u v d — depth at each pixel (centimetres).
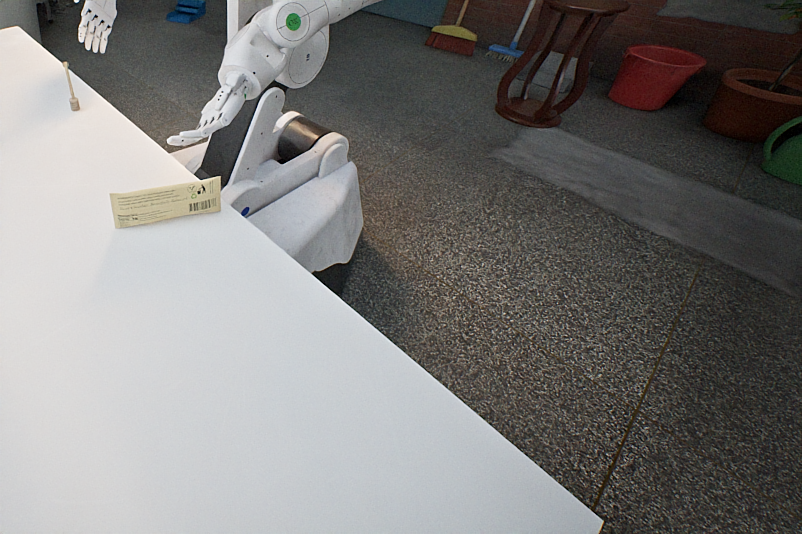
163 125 217.2
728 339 112.3
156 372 41.9
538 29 188.7
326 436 36.6
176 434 37.3
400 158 184.9
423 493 33.1
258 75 68.2
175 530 31.9
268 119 100.4
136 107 234.7
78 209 62.4
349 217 119.5
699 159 175.2
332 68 266.0
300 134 124.2
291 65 90.6
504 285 129.2
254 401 39.2
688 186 162.0
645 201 156.4
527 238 144.2
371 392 39.4
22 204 63.9
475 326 118.6
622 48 228.3
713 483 87.6
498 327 118.0
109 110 87.3
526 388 104.5
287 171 111.2
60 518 32.8
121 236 57.5
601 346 112.3
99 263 53.7
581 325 117.4
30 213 62.2
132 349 44.0
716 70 204.1
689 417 97.7
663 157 177.4
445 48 280.5
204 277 51.2
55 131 81.3
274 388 40.1
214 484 34.2
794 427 95.1
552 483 33.2
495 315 121.1
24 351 44.3
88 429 37.9
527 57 196.3
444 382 106.5
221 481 34.3
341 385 40.1
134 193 55.9
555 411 100.0
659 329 115.5
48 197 65.0
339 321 45.6
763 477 88.0
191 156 129.9
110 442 37.0
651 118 202.4
